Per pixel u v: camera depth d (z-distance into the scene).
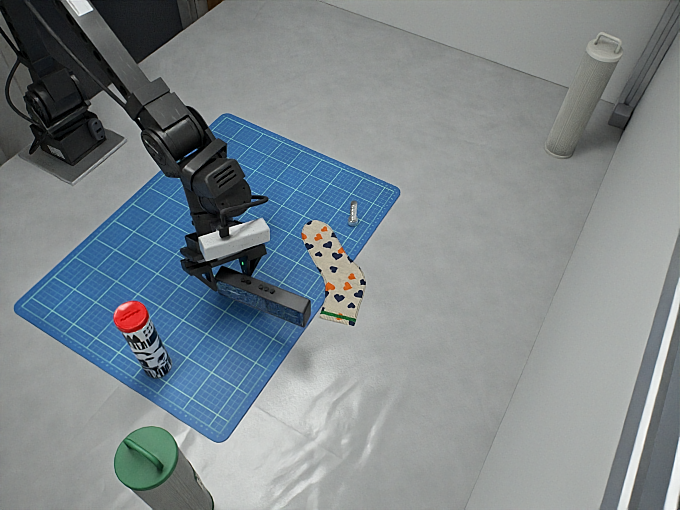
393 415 0.864
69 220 1.071
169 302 0.968
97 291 0.977
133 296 0.973
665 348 0.157
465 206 1.120
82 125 1.119
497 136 1.244
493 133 1.249
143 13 2.929
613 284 0.509
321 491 0.796
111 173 1.146
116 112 1.256
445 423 0.858
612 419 0.319
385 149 1.209
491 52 1.391
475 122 1.269
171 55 1.385
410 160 1.192
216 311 0.960
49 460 0.810
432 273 1.022
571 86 1.094
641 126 0.932
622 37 1.207
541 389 0.627
